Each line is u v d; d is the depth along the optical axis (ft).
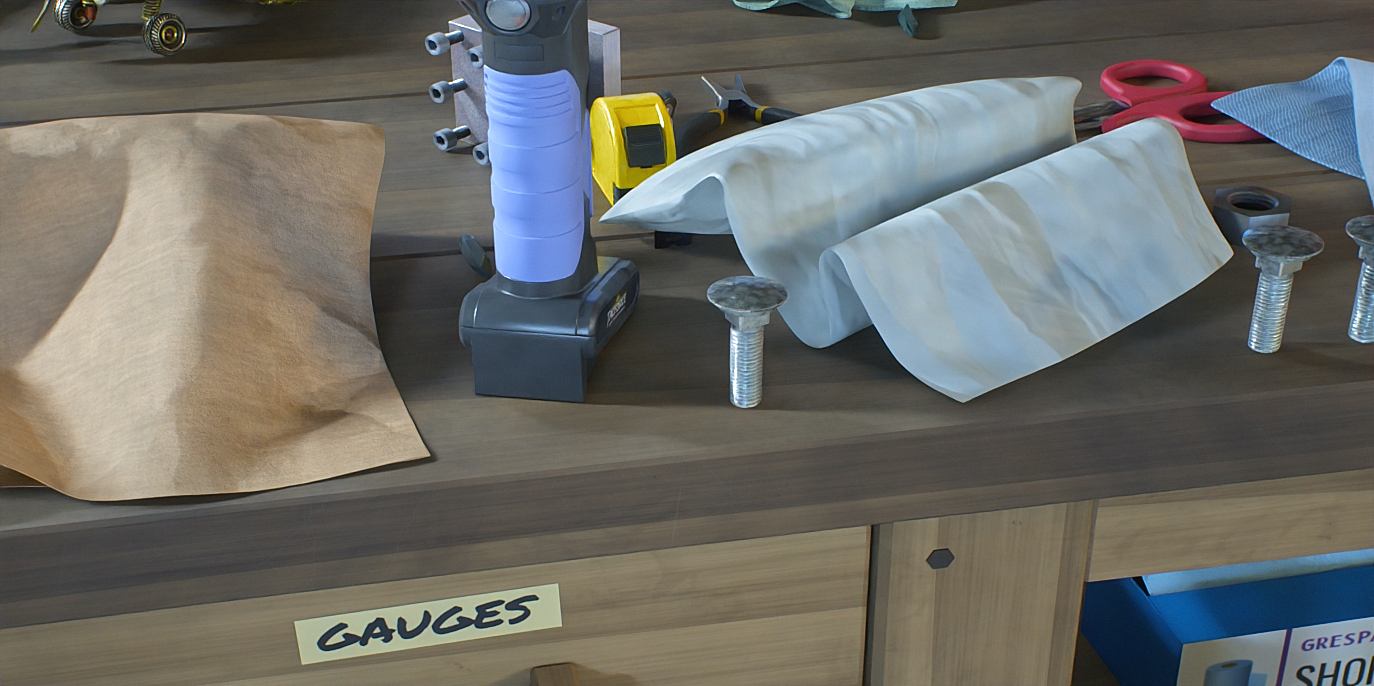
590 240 2.569
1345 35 3.643
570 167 2.440
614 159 2.973
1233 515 2.894
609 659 2.808
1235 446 2.594
